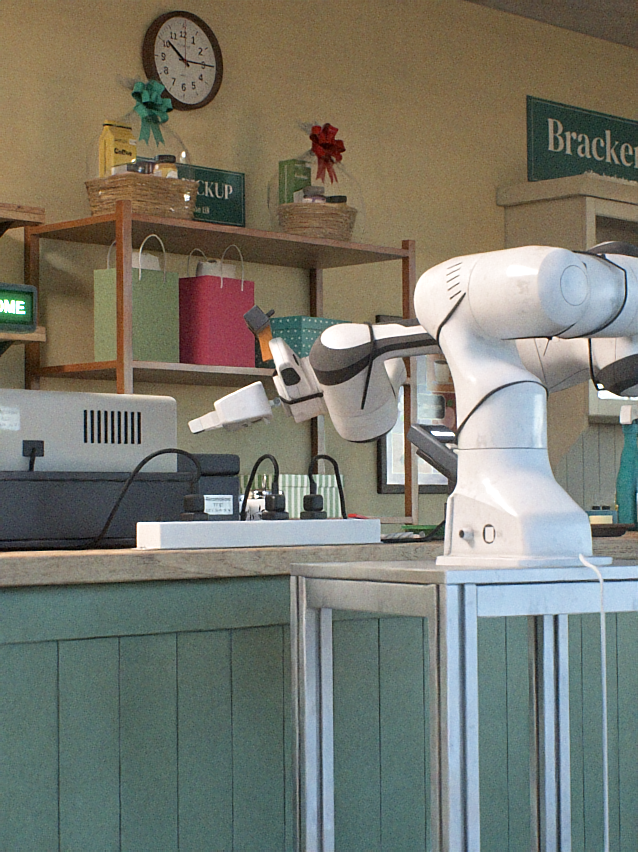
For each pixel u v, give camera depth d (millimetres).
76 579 2350
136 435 2728
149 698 2481
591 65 6968
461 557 2333
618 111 7077
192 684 2534
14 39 5127
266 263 5741
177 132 5529
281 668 2651
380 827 2784
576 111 6886
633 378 2622
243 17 5732
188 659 2530
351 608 2344
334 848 2714
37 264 5117
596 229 6920
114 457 2698
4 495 2524
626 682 3222
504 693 2992
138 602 2463
